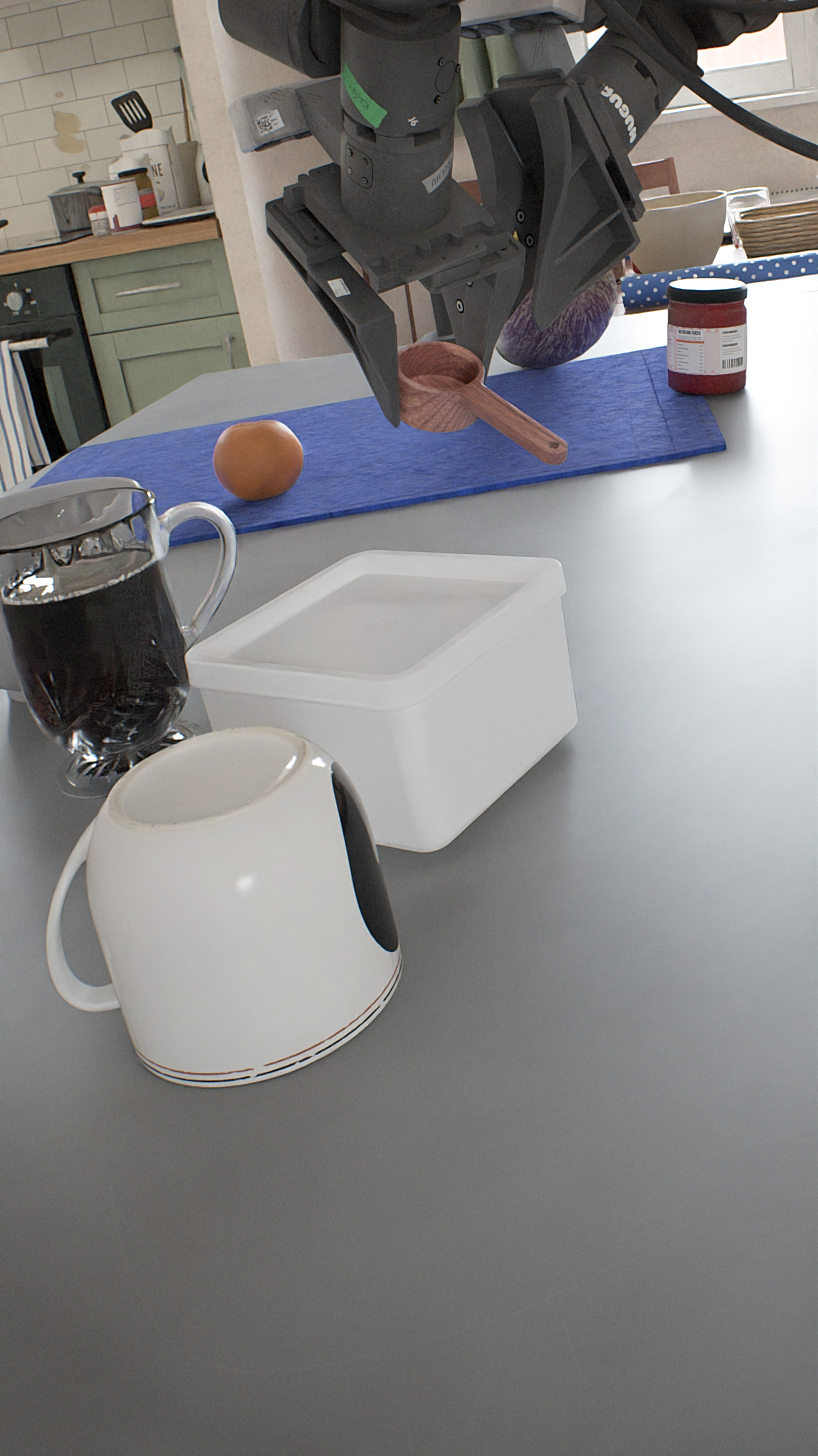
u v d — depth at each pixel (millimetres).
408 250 702
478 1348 311
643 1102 381
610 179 781
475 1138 377
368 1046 420
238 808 402
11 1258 354
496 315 756
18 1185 380
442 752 510
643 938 453
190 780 436
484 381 785
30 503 776
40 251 3002
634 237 803
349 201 702
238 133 738
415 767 502
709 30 839
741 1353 301
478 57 3299
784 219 2192
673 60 612
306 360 1553
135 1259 349
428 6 624
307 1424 297
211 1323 327
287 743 444
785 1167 351
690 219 2092
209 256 3002
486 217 726
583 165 780
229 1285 338
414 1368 308
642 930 457
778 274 1997
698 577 749
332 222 706
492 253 738
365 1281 334
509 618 539
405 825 513
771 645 653
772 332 1315
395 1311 324
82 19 3430
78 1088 418
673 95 847
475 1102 390
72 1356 322
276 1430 297
